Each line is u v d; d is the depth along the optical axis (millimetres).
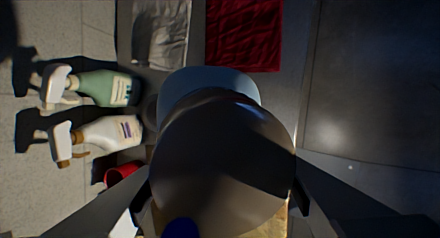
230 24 513
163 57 579
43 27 444
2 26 381
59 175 512
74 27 508
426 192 1153
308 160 1324
